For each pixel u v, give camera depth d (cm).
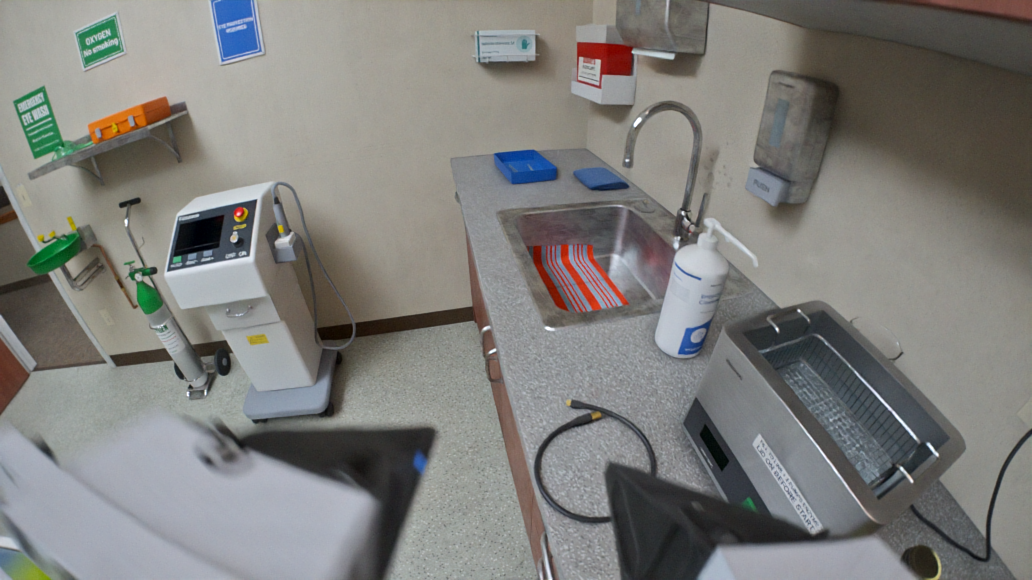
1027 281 25.3
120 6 85.8
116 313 155.6
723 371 40.6
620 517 9.3
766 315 41.9
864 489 22.8
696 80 88.6
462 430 155.6
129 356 171.8
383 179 158.7
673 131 104.1
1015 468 25.3
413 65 135.0
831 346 40.2
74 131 103.0
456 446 149.1
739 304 75.6
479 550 114.4
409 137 151.2
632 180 134.4
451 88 143.6
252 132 132.5
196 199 121.0
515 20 132.8
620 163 141.1
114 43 92.1
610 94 119.0
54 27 77.1
